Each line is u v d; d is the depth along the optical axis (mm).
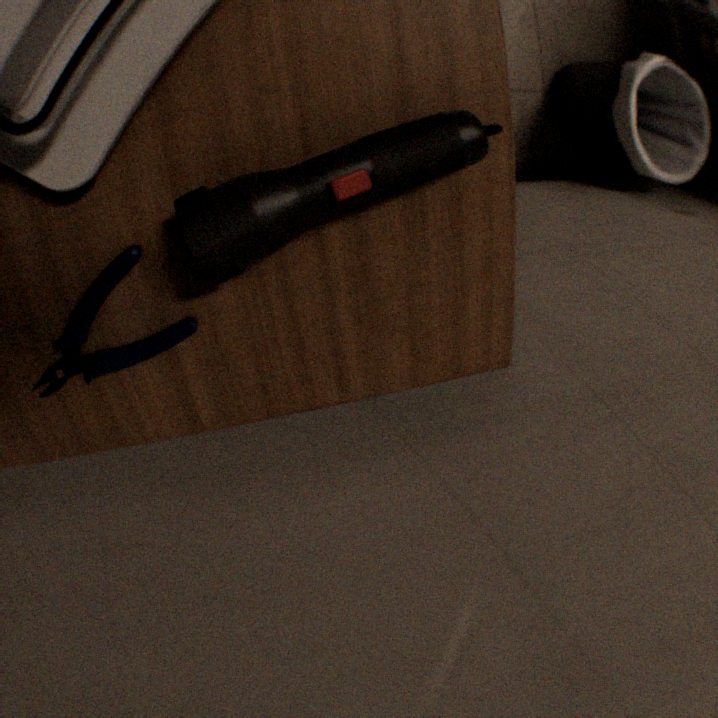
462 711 164
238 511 286
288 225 206
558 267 527
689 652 152
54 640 200
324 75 203
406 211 251
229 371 284
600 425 304
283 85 203
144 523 282
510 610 206
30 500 303
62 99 145
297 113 212
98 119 175
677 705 130
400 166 204
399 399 361
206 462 327
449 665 187
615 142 740
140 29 153
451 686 177
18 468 337
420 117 223
